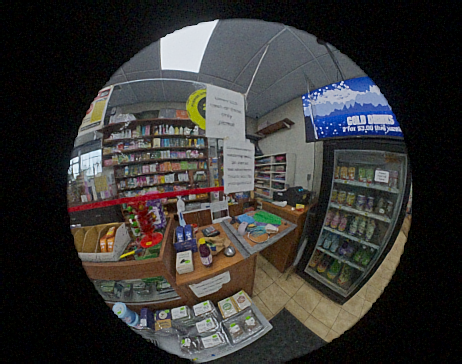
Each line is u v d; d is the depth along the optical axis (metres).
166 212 1.608
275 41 0.346
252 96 1.502
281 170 1.873
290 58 0.550
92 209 0.643
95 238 0.209
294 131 1.622
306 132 0.749
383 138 0.218
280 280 0.996
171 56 0.414
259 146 2.597
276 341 0.301
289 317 0.517
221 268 0.491
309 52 0.359
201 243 0.452
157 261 0.302
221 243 0.619
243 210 2.420
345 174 0.598
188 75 0.836
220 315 0.466
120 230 0.311
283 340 0.295
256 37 0.327
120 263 0.210
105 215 0.825
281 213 1.069
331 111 0.492
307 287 0.808
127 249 0.433
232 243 0.715
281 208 1.045
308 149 1.469
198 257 0.560
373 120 0.235
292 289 0.838
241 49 0.513
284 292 0.823
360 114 0.304
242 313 0.489
